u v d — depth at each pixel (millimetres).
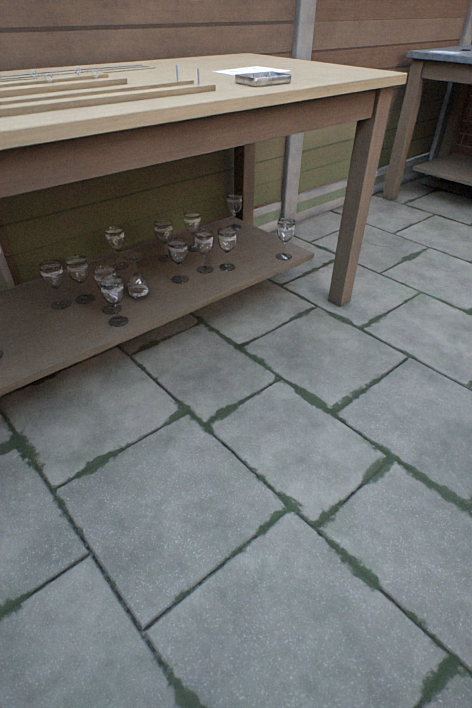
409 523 1120
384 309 1887
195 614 950
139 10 1515
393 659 889
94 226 1788
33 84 1096
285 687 851
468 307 1906
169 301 1569
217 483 1205
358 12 2151
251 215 2163
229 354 1639
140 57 1591
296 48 1985
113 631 923
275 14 1862
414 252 2314
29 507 1142
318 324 1795
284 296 1960
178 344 1682
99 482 1203
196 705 827
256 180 2244
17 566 1025
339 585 1000
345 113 1356
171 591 985
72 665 876
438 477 1229
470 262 2231
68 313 1503
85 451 1285
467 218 2680
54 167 879
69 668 872
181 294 1607
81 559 1049
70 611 952
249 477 1221
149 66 1451
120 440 1318
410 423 1384
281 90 1112
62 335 1406
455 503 1165
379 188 3001
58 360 1310
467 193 3024
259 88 1132
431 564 1039
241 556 1049
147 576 1010
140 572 1017
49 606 959
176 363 1595
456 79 2342
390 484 1209
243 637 917
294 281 2064
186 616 946
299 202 2530
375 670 874
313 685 854
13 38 1327
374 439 1332
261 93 1074
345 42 2189
